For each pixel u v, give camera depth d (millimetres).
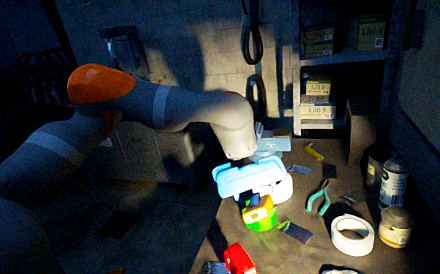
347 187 968
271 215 828
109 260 1892
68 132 621
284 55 2250
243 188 714
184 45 2491
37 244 508
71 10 2701
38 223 539
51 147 585
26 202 593
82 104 685
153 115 697
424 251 689
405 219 685
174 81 2699
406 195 887
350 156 1038
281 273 691
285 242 781
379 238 746
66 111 2936
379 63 1570
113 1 2517
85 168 2714
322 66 2194
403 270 651
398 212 697
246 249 778
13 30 15676
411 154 1066
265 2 2114
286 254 742
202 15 2315
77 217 2409
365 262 685
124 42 2678
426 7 838
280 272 694
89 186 2887
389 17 1372
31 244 496
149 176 2466
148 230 2117
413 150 1046
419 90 890
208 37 2385
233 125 668
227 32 2313
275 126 2570
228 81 2514
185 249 1884
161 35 2519
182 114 686
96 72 663
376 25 1226
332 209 877
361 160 1038
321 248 743
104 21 2643
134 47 2567
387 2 1409
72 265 1899
